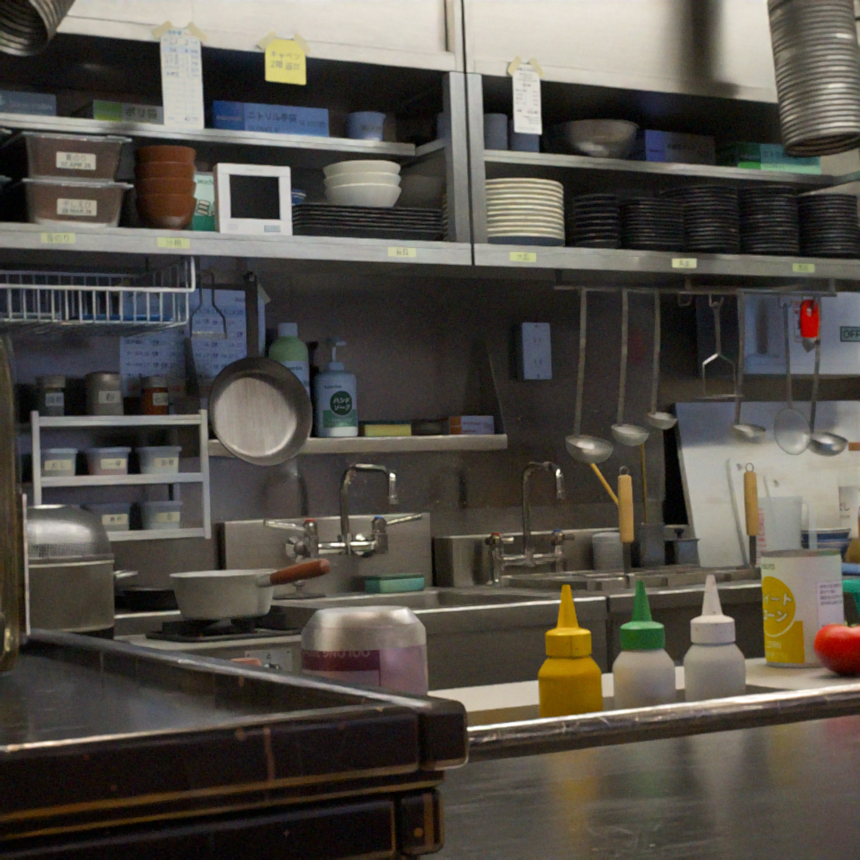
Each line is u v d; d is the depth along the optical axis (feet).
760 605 10.721
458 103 10.761
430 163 11.404
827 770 3.638
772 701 4.640
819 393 13.660
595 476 12.587
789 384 12.199
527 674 9.779
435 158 11.240
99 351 10.823
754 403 13.253
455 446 11.656
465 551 11.719
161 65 10.352
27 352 10.602
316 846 1.220
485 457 12.144
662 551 12.238
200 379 11.136
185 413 11.079
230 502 11.199
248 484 11.266
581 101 11.729
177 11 9.911
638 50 11.481
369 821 1.241
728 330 12.775
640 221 11.502
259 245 10.058
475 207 10.784
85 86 10.801
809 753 3.873
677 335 13.013
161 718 1.437
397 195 10.789
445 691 5.229
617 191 12.804
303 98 11.336
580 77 11.220
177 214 9.926
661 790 3.470
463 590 11.224
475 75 10.831
